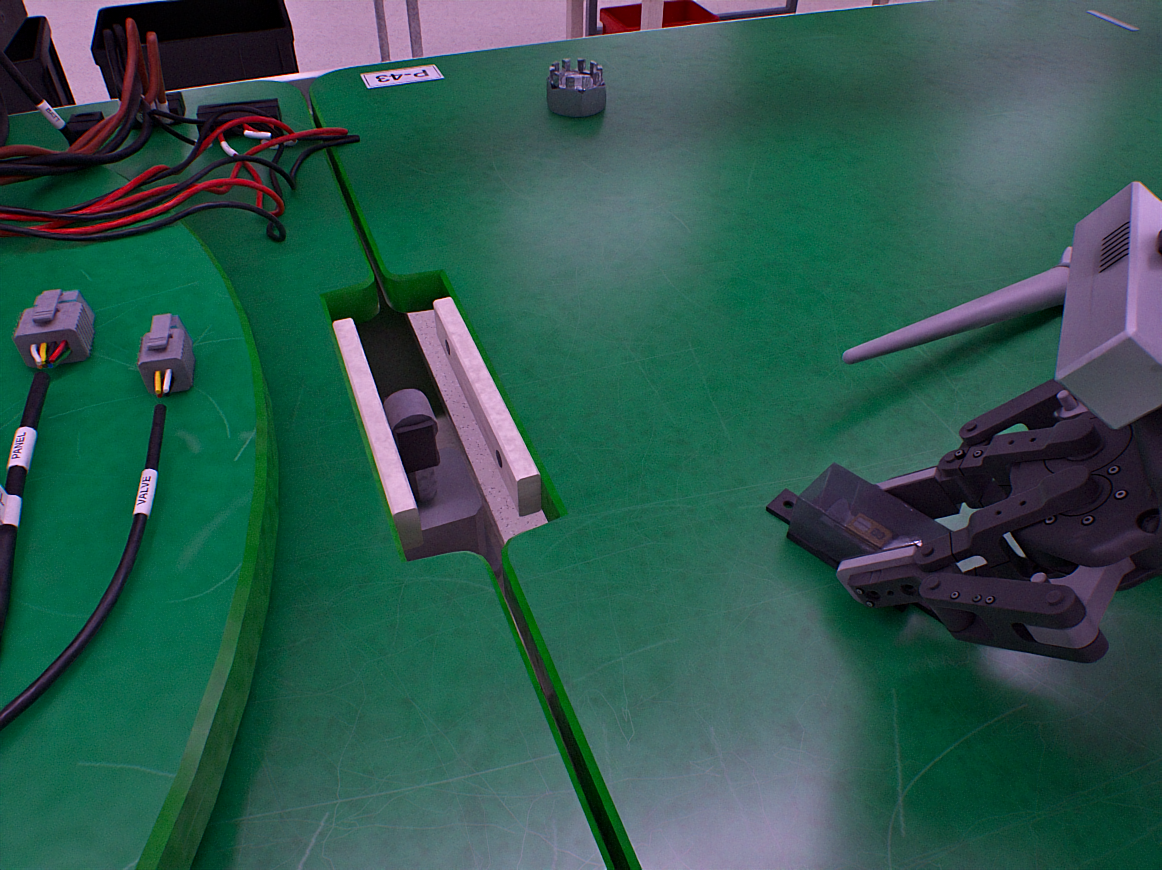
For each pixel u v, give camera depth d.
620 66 0.802
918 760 0.311
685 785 0.303
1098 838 0.291
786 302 0.523
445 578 0.368
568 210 0.600
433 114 0.714
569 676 0.334
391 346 0.702
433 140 0.678
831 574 0.373
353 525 0.388
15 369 0.398
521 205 0.604
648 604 0.360
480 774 0.305
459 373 0.493
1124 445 0.294
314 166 0.642
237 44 1.743
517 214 0.594
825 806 0.299
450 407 1.641
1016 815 0.297
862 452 0.429
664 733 0.318
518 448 0.428
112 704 0.276
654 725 0.320
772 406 0.453
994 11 0.961
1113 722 0.323
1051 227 0.600
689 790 0.302
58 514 0.334
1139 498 0.271
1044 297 0.497
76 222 0.497
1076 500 0.285
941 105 0.754
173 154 0.654
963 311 0.466
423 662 0.338
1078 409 0.336
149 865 0.242
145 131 0.581
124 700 0.277
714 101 0.746
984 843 0.290
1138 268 0.236
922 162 0.669
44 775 0.257
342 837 0.287
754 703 0.327
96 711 0.274
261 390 0.395
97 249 0.476
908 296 0.531
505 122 0.705
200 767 0.268
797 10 3.443
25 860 0.239
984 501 0.352
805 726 0.321
